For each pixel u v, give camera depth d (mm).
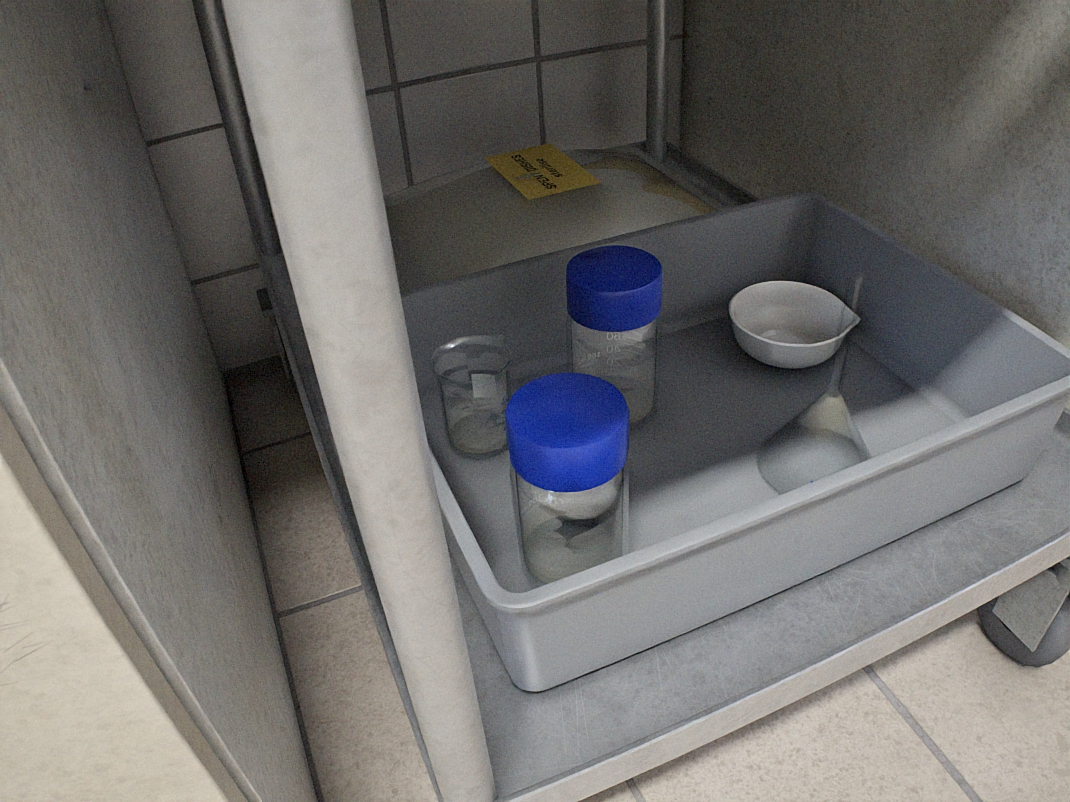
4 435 181
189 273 796
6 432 183
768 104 755
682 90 887
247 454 770
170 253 669
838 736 508
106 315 327
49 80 325
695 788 491
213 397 689
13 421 192
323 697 560
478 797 298
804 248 584
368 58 745
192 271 796
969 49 524
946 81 552
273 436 789
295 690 566
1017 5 476
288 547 674
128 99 645
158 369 428
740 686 359
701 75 844
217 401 715
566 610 325
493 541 434
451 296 500
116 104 552
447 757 274
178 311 608
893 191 639
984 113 531
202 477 475
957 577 394
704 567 347
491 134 838
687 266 557
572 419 352
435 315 503
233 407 830
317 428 496
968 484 408
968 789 470
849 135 667
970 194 566
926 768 484
